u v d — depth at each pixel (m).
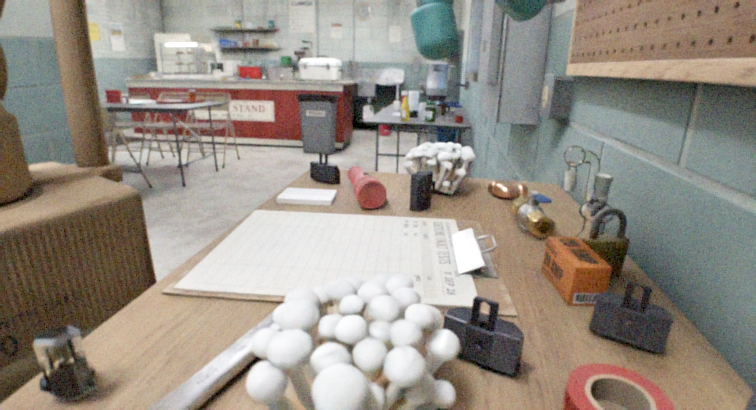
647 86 0.456
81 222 0.515
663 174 0.414
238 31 7.688
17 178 0.500
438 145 0.695
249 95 5.537
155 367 0.271
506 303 0.360
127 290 0.588
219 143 5.853
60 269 0.502
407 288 0.238
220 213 3.136
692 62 0.326
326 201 0.607
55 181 0.597
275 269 0.404
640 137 0.469
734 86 0.309
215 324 0.322
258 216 0.543
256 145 5.787
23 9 1.545
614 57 0.496
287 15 7.480
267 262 0.417
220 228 2.849
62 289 0.508
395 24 7.285
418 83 7.567
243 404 0.245
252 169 4.485
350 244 0.467
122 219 0.563
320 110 5.149
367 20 7.326
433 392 0.190
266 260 0.421
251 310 0.343
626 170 0.501
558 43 0.844
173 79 5.573
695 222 0.354
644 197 0.451
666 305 0.366
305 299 0.234
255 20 7.582
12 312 0.461
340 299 0.237
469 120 3.382
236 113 5.638
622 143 0.521
